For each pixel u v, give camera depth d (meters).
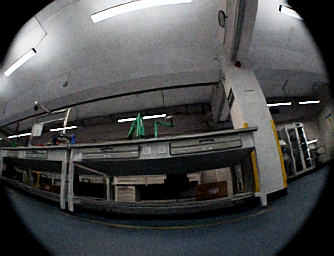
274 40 2.618
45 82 3.563
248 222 0.806
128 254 0.481
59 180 4.296
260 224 0.665
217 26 2.570
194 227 1.008
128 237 0.767
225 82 2.592
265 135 1.832
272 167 1.636
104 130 5.756
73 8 1.894
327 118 3.655
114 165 1.789
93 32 2.538
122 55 3.233
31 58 2.629
